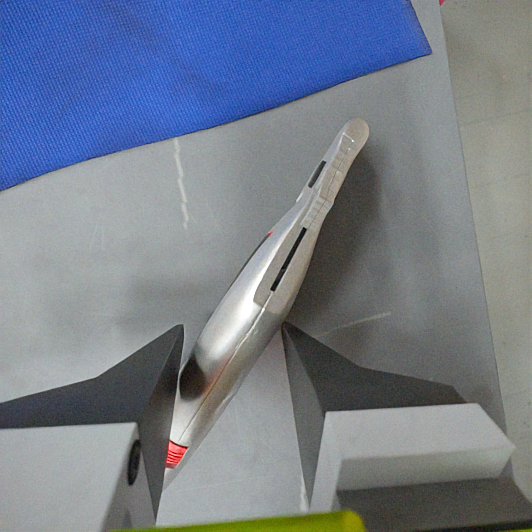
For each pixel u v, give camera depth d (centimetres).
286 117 13.6
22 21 12.2
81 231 13.1
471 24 100.5
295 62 13.3
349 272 14.5
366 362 15.0
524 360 113.5
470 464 6.5
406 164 14.3
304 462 9.1
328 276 14.4
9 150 12.5
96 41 12.5
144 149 13.1
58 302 13.3
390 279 14.7
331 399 7.6
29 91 12.4
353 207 14.2
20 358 13.4
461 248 14.9
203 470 14.6
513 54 102.8
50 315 13.3
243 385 14.5
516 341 112.4
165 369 9.3
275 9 13.0
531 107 105.0
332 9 13.2
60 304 13.3
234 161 13.5
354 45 13.4
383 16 13.5
